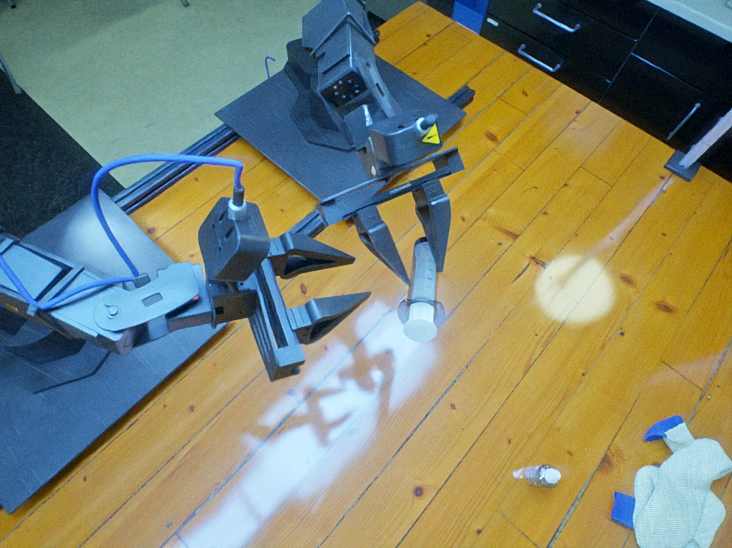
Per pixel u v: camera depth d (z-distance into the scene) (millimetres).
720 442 687
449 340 743
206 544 594
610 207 887
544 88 1037
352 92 425
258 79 2245
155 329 368
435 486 641
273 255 394
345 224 838
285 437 661
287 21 2467
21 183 1890
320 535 606
